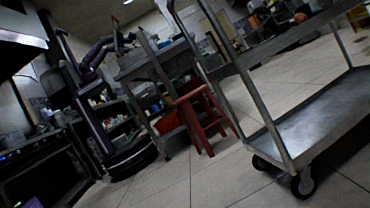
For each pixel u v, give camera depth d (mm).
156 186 1795
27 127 3172
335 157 915
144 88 8861
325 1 920
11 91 3168
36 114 3472
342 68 1972
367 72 1098
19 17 3358
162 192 1617
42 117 3590
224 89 5416
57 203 2460
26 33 3387
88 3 5652
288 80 2760
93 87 2476
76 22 6249
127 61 2288
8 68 3039
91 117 2561
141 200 1669
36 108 3543
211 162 1678
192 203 1248
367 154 796
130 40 2853
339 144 982
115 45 2303
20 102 3268
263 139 1117
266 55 736
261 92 2971
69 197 2467
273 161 859
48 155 2515
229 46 725
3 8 2994
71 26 6291
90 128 2554
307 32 751
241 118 2346
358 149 861
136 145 2502
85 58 2471
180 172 1819
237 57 728
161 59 2218
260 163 1150
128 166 2464
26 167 2093
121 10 7255
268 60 6255
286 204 835
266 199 936
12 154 1960
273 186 996
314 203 749
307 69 2735
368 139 873
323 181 827
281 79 3038
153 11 8623
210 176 1462
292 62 3820
